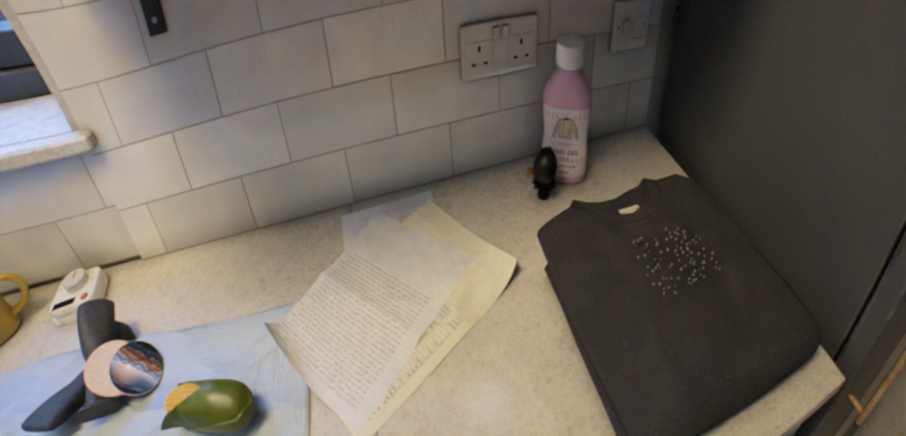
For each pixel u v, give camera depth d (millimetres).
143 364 546
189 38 597
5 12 481
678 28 915
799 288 699
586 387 605
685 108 938
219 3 597
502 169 930
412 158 856
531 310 694
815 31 600
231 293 682
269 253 751
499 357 636
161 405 526
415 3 726
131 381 521
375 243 779
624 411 536
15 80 628
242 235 776
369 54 734
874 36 507
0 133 566
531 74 873
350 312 674
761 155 750
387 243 780
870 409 605
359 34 713
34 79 638
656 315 609
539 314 689
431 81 801
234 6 609
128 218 666
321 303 681
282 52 673
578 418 573
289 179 774
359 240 783
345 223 811
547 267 728
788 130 683
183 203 704
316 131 756
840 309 617
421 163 869
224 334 622
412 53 763
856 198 572
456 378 610
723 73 811
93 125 578
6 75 620
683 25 898
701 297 641
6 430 484
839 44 563
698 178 931
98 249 663
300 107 725
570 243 712
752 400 557
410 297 702
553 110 829
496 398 592
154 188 667
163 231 707
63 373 539
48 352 564
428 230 806
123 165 626
